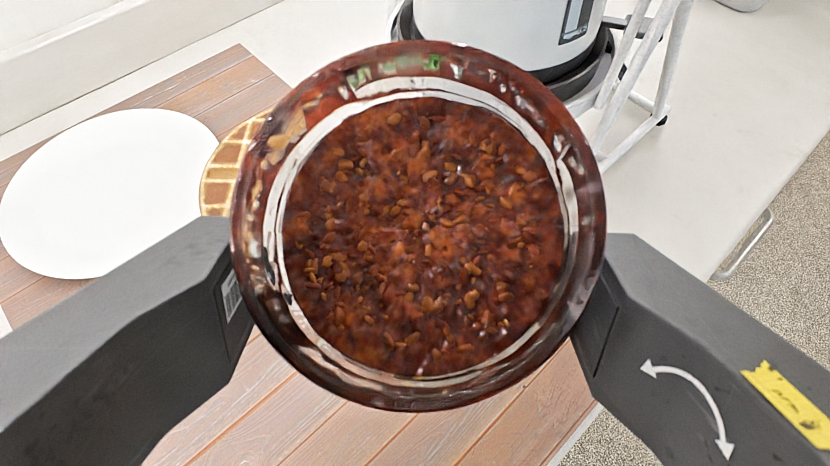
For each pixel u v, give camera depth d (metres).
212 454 0.332
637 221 0.440
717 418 0.067
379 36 0.594
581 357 0.097
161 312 0.072
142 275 0.077
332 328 0.096
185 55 0.575
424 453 0.332
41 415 0.057
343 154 0.103
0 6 0.453
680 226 0.437
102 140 0.482
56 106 0.522
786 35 0.591
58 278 0.408
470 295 0.094
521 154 0.099
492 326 0.094
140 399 0.073
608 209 0.448
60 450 0.060
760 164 0.477
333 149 0.103
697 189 0.460
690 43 0.584
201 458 0.331
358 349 0.095
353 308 0.097
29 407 0.055
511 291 0.095
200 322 0.079
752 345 0.069
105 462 0.068
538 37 0.334
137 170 0.463
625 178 0.468
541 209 0.096
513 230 0.096
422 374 0.093
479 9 0.325
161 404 0.078
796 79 0.547
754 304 1.360
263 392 0.355
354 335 0.096
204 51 0.579
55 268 0.395
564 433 0.338
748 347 0.068
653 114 0.487
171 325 0.074
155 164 0.467
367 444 0.335
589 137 0.498
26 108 0.503
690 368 0.071
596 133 0.373
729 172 0.472
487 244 0.096
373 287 0.097
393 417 0.345
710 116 0.515
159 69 0.561
